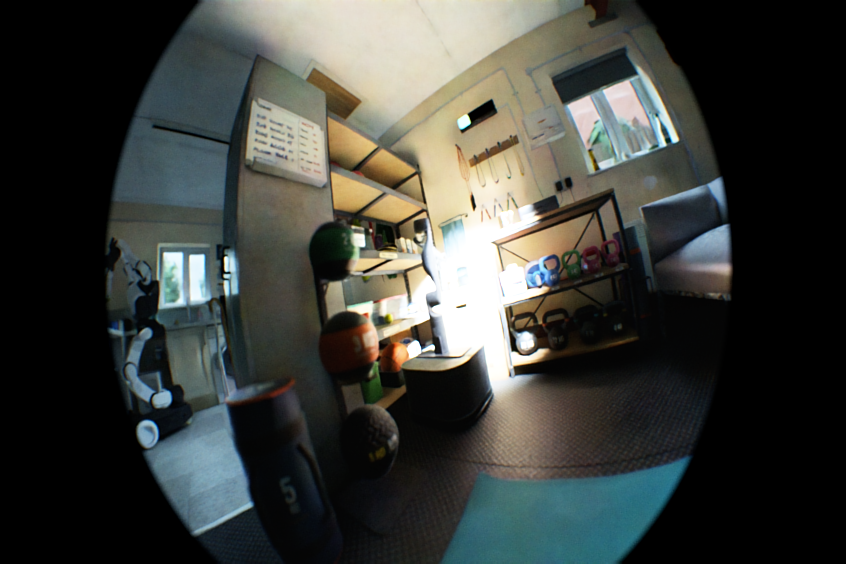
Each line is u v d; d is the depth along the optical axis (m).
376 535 0.451
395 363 1.374
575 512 0.335
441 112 1.969
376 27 1.233
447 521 0.465
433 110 2.022
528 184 1.541
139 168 1.102
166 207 1.773
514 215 1.623
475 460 0.690
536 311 1.504
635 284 0.826
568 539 0.281
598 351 0.950
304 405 0.645
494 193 1.712
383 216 2.002
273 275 0.660
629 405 0.561
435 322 1.186
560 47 1.241
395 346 1.450
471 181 1.828
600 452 0.465
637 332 0.820
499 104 1.624
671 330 0.783
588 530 0.273
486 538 0.375
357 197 1.523
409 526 0.472
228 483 0.617
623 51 0.951
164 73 0.687
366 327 0.653
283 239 0.718
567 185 1.306
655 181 0.952
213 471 0.673
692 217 0.576
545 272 1.193
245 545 0.348
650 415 0.452
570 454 0.527
